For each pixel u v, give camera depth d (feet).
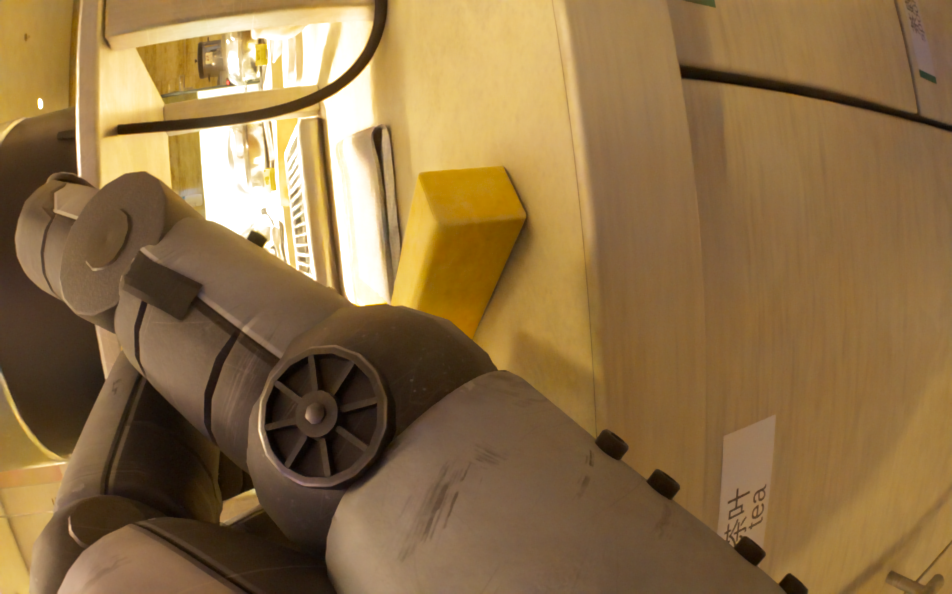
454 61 0.701
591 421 0.538
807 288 0.699
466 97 0.687
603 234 0.495
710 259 0.626
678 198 0.520
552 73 0.497
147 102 1.287
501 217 0.584
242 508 0.959
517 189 0.605
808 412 0.731
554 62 0.490
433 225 0.569
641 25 0.488
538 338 0.617
